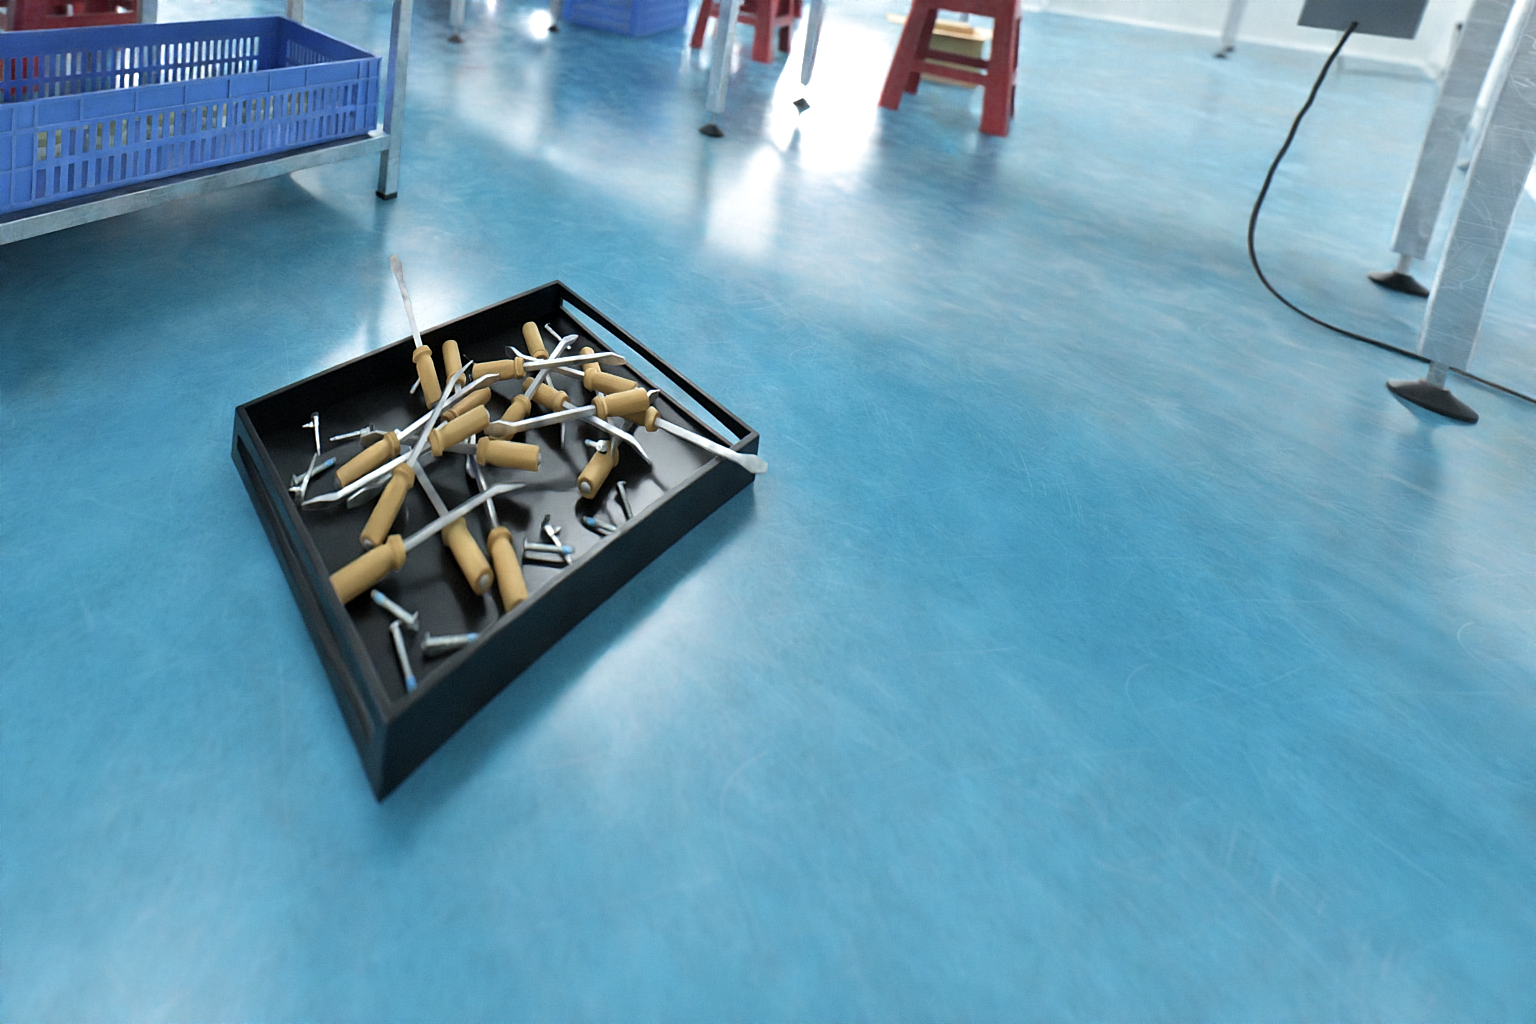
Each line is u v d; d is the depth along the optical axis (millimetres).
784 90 2767
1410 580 965
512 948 538
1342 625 885
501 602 720
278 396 878
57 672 660
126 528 776
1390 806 729
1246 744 744
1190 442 1117
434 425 913
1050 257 1630
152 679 656
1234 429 1165
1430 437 1241
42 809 585
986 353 1239
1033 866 626
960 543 875
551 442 906
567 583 700
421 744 610
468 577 719
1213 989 594
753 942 558
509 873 568
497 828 587
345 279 1213
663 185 1733
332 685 653
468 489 831
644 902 565
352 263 1261
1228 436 1147
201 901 546
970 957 575
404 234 1374
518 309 1114
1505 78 1254
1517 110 1249
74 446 867
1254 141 2852
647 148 1970
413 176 1631
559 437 915
